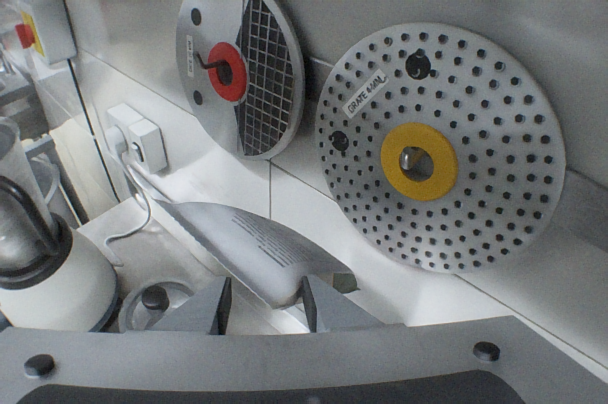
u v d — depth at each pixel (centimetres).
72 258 50.1
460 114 20.8
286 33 26.7
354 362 7.1
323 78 28.0
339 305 12.3
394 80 22.7
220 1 29.6
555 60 17.1
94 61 63.2
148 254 70.7
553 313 25.0
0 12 113.3
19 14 92.0
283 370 6.8
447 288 31.7
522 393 5.8
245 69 31.3
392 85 23.0
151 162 58.1
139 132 54.4
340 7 24.5
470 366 6.8
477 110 19.9
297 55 27.2
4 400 5.1
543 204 19.5
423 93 21.6
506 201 21.0
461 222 23.8
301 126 33.8
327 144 29.1
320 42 27.3
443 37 19.4
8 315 46.1
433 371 6.7
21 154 39.3
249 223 17.4
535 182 19.3
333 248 40.7
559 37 16.4
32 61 107.7
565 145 19.0
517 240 21.5
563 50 16.6
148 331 9.6
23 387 5.5
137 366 6.6
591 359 24.5
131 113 58.6
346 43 25.8
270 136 33.0
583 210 19.2
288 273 15.0
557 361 6.7
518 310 27.3
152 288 47.5
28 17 57.5
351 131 26.9
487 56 18.2
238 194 49.5
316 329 12.4
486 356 6.9
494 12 18.0
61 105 103.4
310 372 6.8
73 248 50.9
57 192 94.2
